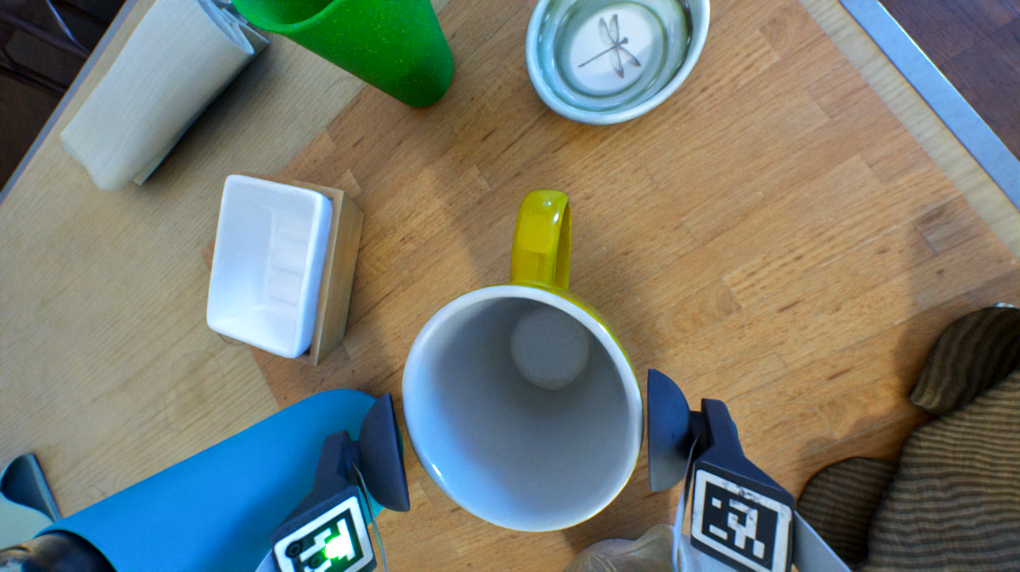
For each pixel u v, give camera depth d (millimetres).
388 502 101
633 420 102
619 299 203
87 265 359
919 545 154
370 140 247
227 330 230
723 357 189
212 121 297
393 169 243
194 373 319
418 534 252
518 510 119
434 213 235
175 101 256
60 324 378
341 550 81
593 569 166
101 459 368
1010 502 154
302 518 78
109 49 331
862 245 169
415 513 252
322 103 262
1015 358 148
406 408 125
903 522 157
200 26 229
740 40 179
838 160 170
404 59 176
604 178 202
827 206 172
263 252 248
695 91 186
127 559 111
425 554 251
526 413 186
